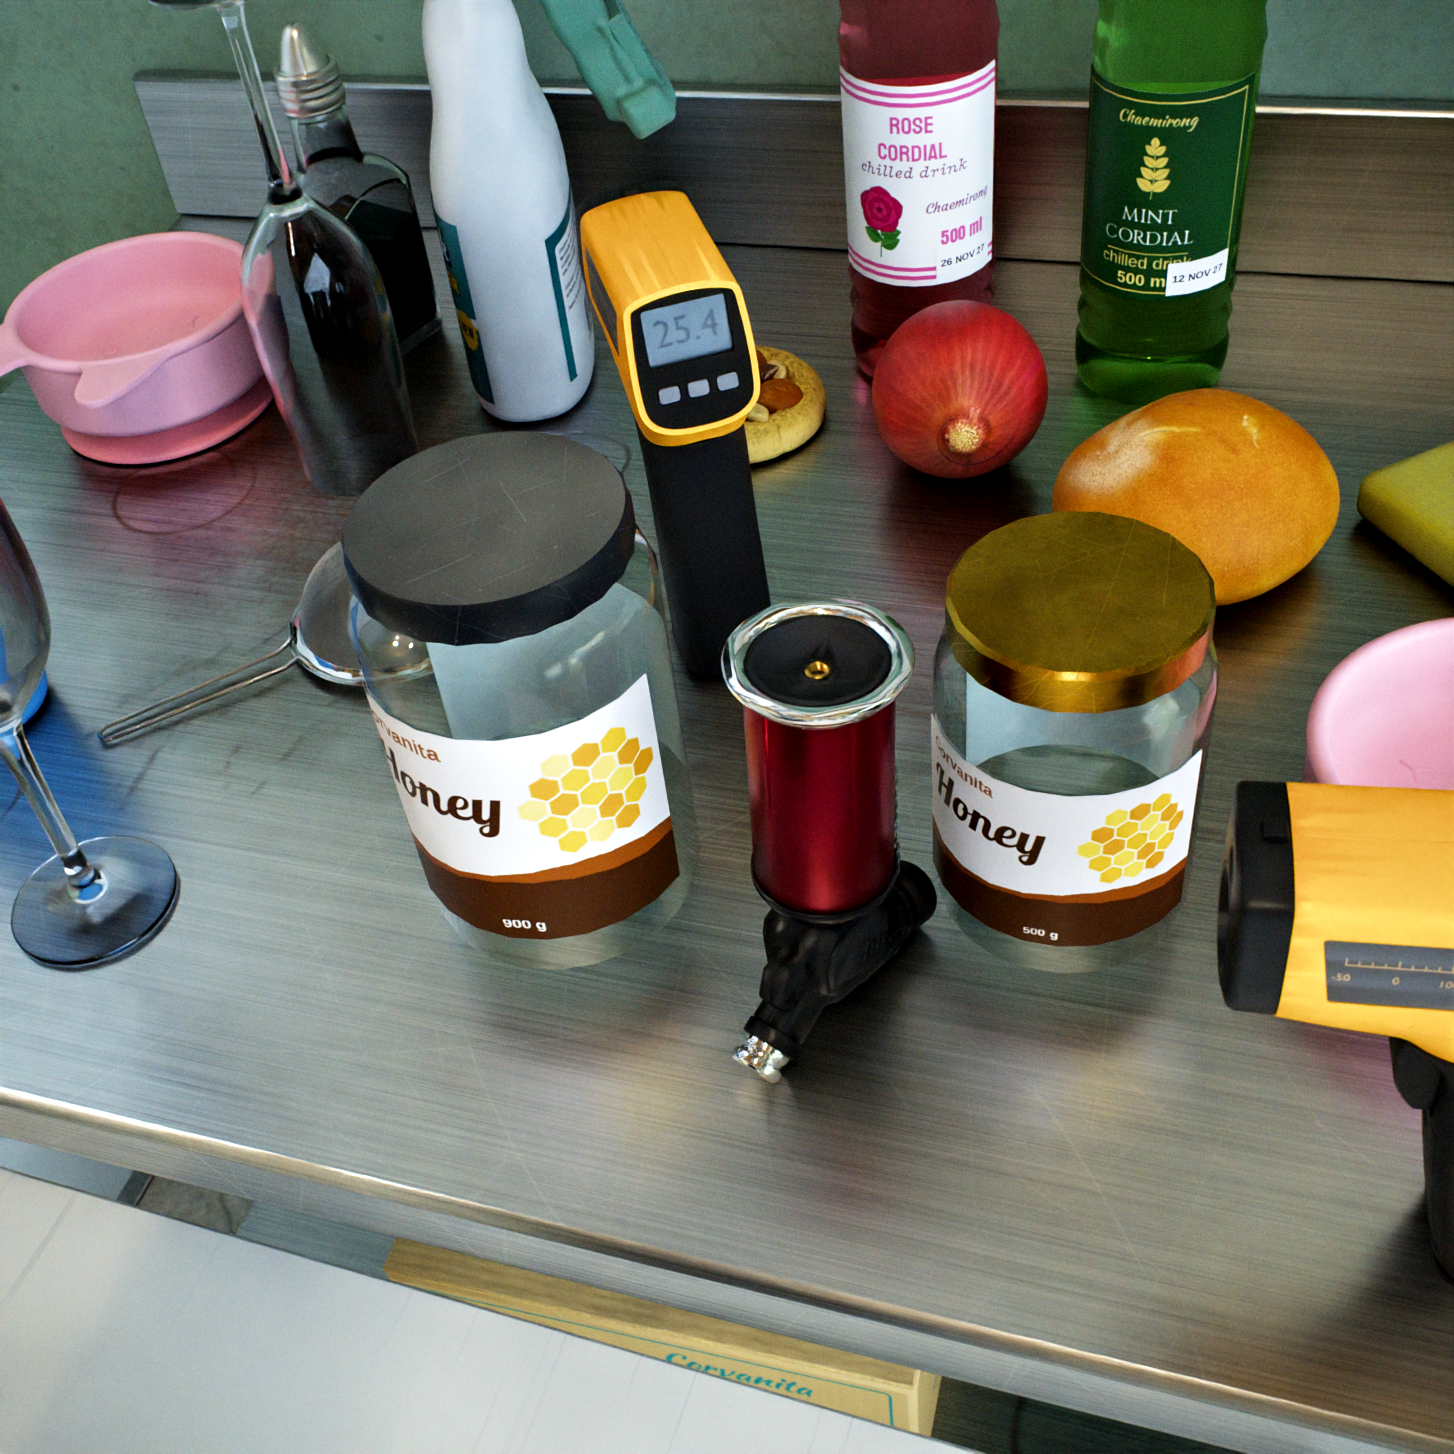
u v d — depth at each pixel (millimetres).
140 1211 556
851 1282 465
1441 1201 424
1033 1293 457
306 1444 494
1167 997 519
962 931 546
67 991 573
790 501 717
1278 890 356
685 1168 496
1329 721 514
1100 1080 501
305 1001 557
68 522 770
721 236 874
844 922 479
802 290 837
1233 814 378
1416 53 723
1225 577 610
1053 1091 500
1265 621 631
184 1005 562
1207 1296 450
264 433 803
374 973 562
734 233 871
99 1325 529
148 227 1008
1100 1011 518
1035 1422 991
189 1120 529
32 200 1022
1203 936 533
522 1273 942
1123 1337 445
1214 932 534
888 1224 476
